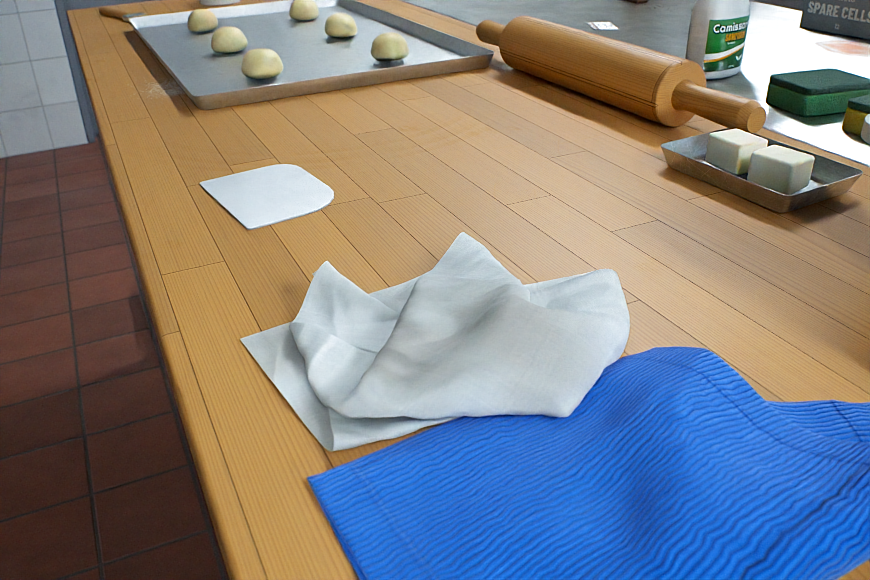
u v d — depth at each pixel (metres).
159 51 1.154
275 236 0.574
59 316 2.127
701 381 0.363
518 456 0.347
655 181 0.651
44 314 2.139
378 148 0.741
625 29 1.214
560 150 0.723
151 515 1.466
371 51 1.037
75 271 2.363
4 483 1.548
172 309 0.484
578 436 0.356
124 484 1.541
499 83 0.940
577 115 0.818
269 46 1.159
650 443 0.329
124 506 1.488
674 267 0.516
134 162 0.726
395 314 0.450
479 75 0.976
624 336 0.411
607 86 0.806
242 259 0.542
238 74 1.010
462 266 0.495
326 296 0.468
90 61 1.119
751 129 0.684
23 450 1.637
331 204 0.624
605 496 0.315
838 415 0.371
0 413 1.751
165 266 0.536
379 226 0.585
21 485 1.543
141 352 1.960
